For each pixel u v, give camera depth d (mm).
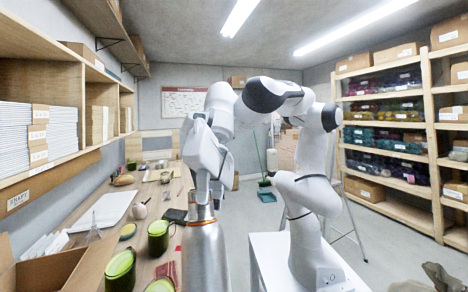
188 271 191
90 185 1041
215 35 1820
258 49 2266
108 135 766
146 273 489
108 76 763
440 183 1601
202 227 216
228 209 2101
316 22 1627
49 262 440
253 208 2104
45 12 705
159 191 1021
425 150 1653
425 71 1512
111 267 434
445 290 689
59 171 571
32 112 351
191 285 182
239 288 1147
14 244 543
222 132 315
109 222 717
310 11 1444
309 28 1740
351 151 2348
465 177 1564
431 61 1720
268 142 3165
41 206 656
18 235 557
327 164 2852
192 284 182
